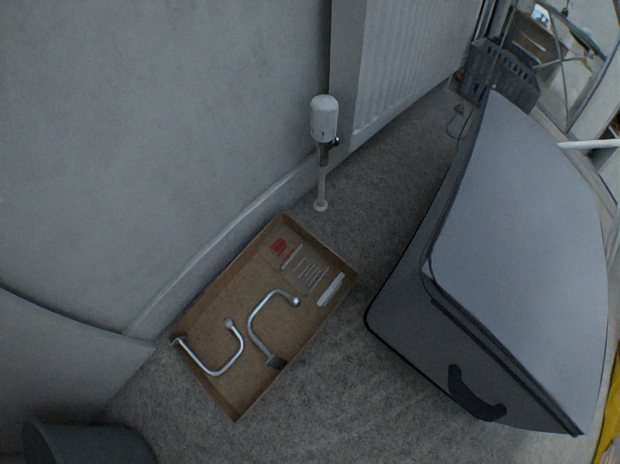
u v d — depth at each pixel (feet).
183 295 1.357
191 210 1.093
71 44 0.232
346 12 0.710
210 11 0.518
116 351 0.942
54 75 0.239
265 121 1.120
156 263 1.074
